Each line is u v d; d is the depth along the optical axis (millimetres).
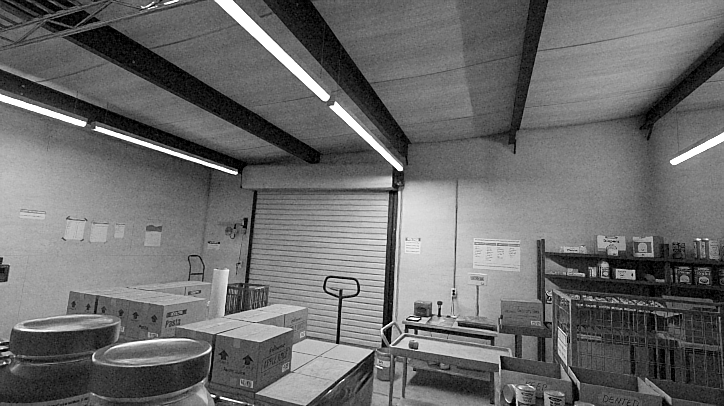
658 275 4077
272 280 5830
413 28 2610
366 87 3571
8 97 3005
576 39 2782
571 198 4499
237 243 6253
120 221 5073
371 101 3765
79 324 200
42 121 4179
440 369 3874
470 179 4977
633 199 4263
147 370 141
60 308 4379
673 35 2752
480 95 3727
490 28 2635
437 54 2954
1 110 3830
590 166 4473
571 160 4559
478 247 4811
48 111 3280
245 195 6337
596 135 4497
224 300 2897
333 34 2711
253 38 2726
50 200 4265
